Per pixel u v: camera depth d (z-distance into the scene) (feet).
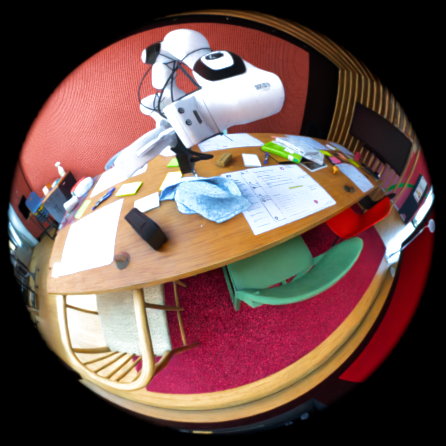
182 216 1.282
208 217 1.213
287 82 3.603
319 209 1.290
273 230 1.151
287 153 1.996
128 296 1.568
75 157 3.047
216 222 1.225
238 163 1.885
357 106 2.616
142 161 0.456
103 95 1.870
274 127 5.996
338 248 1.200
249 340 2.170
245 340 2.187
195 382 1.408
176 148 0.675
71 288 0.692
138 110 3.359
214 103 0.432
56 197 2.625
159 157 2.232
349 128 4.464
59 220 3.390
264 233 1.136
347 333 1.613
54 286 0.590
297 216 1.231
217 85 0.394
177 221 1.246
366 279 2.443
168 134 0.434
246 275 1.764
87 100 1.488
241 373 1.595
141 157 0.442
